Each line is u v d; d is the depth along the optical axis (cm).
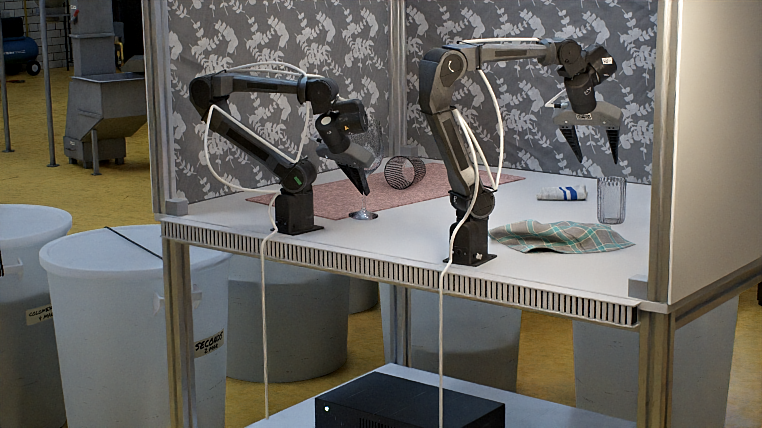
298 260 278.0
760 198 256.6
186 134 313.9
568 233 268.7
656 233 227.6
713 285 244.5
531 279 246.1
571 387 436.9
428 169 358.0
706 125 231.1
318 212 304.9
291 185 283.8
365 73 366.8
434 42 368.0
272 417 349.2
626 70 332.6
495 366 414.4
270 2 331.8
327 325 447.0
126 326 343.5
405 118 378.1
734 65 237.9
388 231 286.6
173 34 306.4
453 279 253.5
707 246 238.3
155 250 361.2
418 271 258.6
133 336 344.4
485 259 259.6
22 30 1409.0
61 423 406.5
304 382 444.7
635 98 332.5
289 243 278.6
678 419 369.2
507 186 335.2
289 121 343.4
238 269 435.3
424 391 338.3
